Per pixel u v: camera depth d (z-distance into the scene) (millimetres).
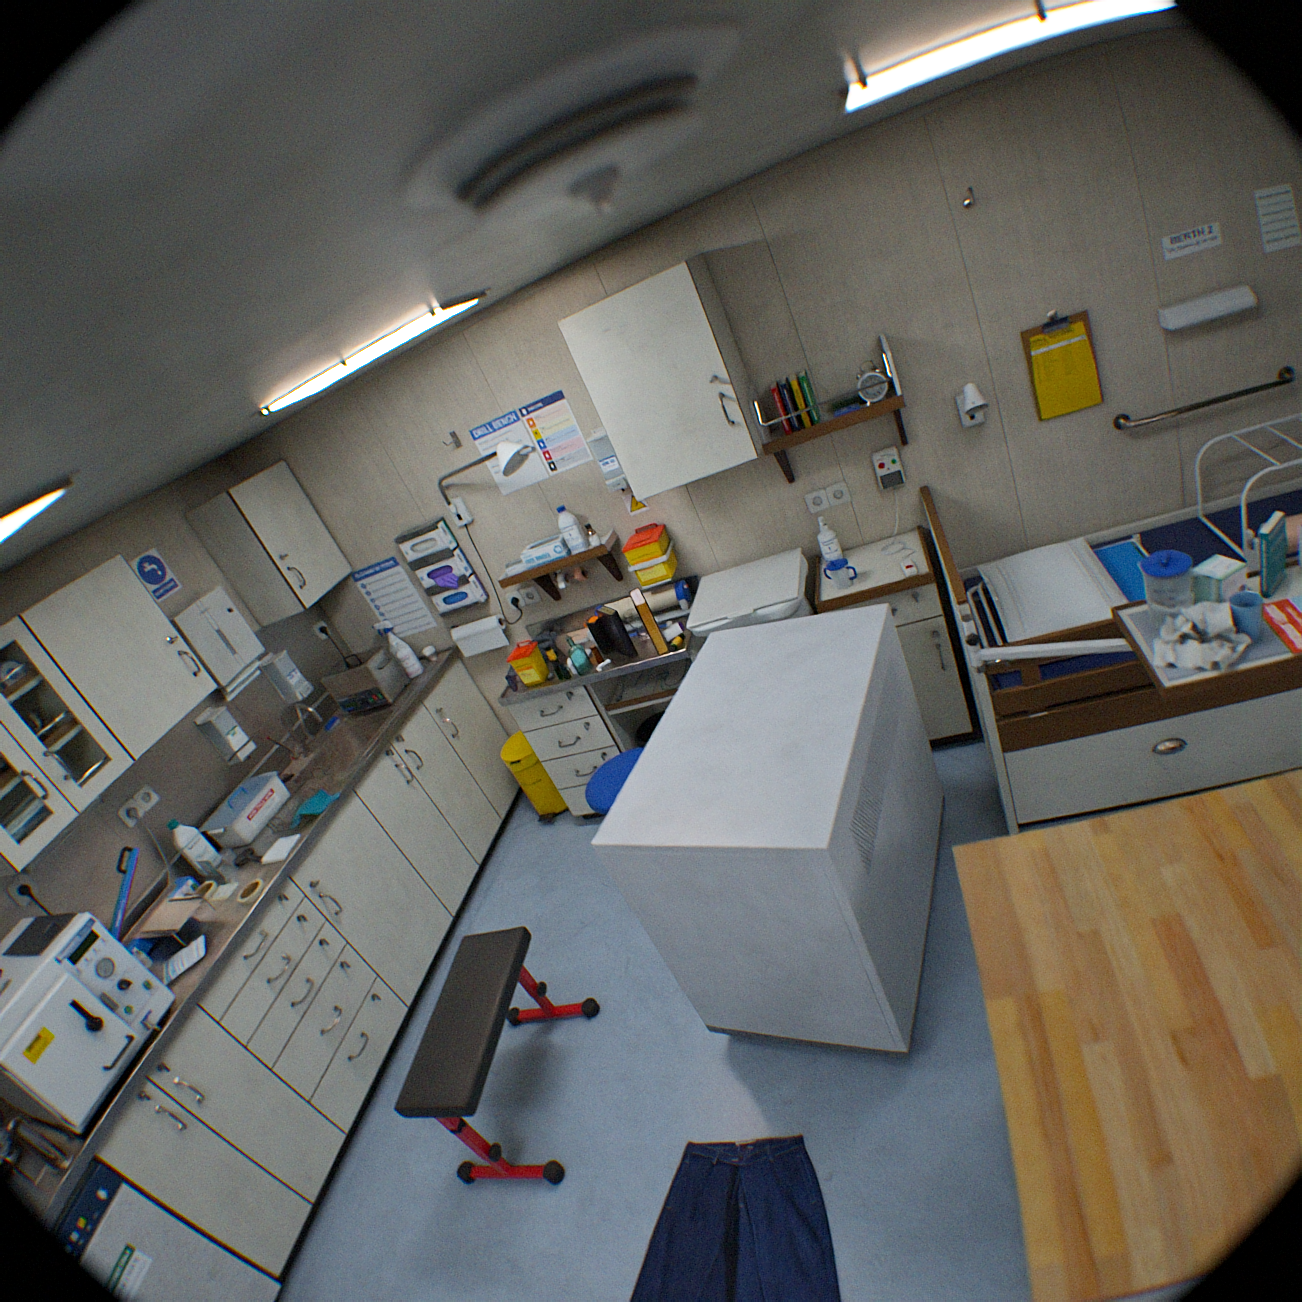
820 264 2396
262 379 1416
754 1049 2155
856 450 2710
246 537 3020
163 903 2424
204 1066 1987
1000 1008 1052
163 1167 1774
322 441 3152
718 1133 1974
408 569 3429
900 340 2472
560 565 3047
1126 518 2619
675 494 2953
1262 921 963
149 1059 1823
